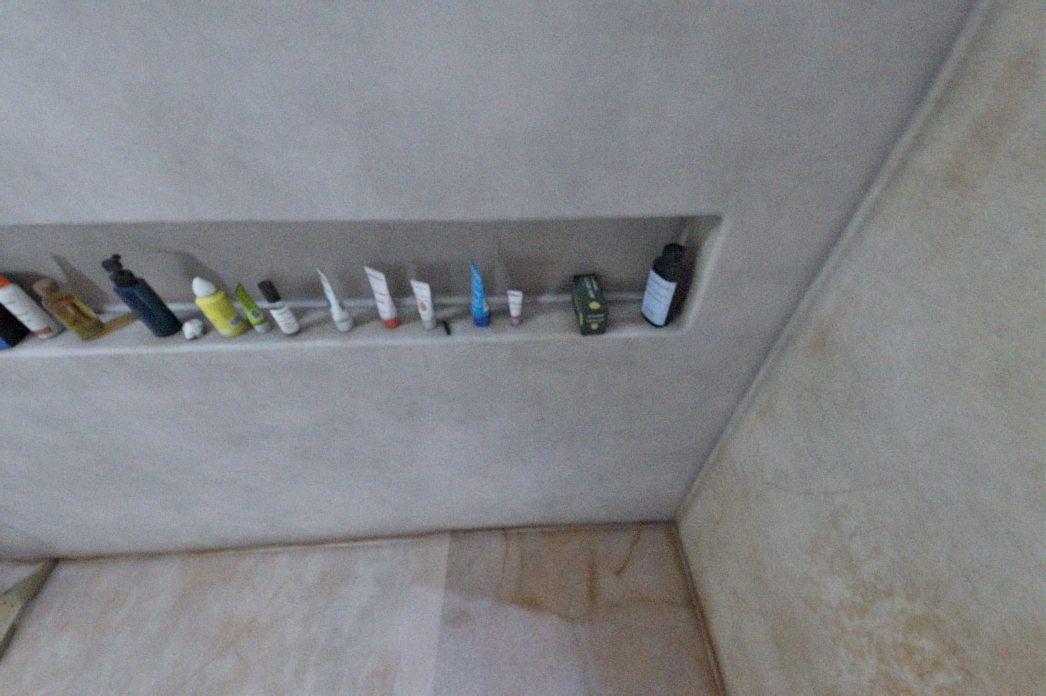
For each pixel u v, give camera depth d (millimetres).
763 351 902
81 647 1325
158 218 631
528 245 833
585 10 478
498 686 1234
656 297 820
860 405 690
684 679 1248
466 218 649
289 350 836
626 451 1183
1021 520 476
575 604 1375
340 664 1293
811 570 827
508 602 1378
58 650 1317
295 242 809
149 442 1034
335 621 1369
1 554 1463
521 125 557
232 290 883
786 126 577
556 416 1045
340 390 932
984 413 511
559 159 591
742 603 1097
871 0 485
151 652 1319
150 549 1483
